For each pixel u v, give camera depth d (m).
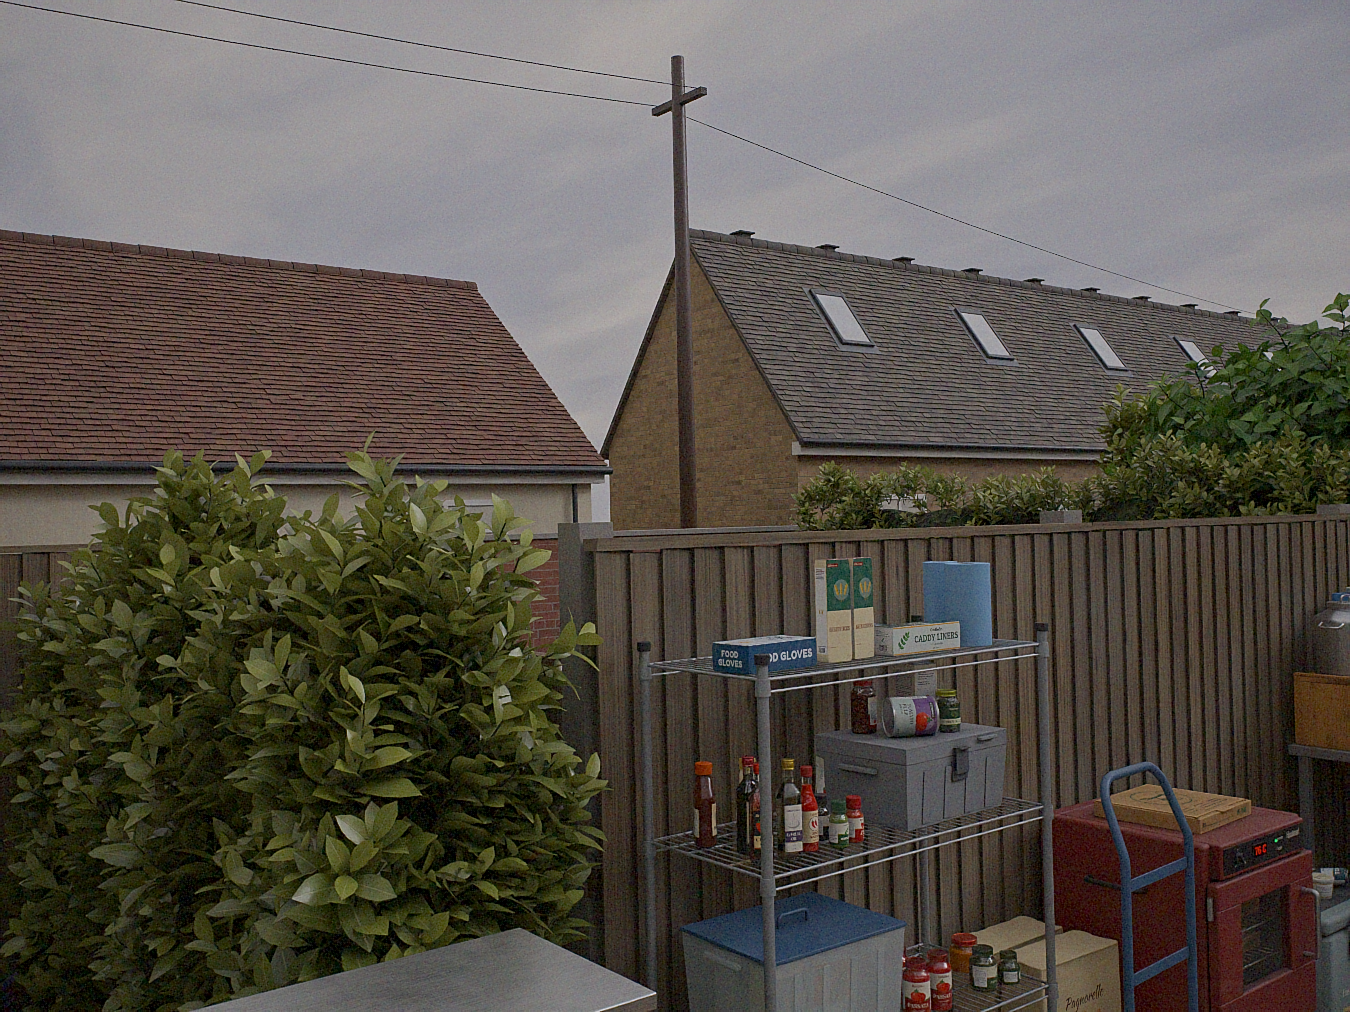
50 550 5.061
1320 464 8.492
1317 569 5.180
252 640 2.871
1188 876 3.375
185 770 2.922
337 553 2.603
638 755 3.027
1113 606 4.276
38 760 4.355
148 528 3.483
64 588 4.527
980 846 3.818
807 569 3.400
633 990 1.593
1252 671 4.849
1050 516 4.271
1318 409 8.970
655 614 3.079
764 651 2.739
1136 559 4.383
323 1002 1.577
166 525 3.464
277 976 2.464
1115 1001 3.554
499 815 2.573
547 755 2.607
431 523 2.904
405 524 2.779
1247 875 3.537
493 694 2.534
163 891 3.001
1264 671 4.900
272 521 3.572
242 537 3.537
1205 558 4.648
